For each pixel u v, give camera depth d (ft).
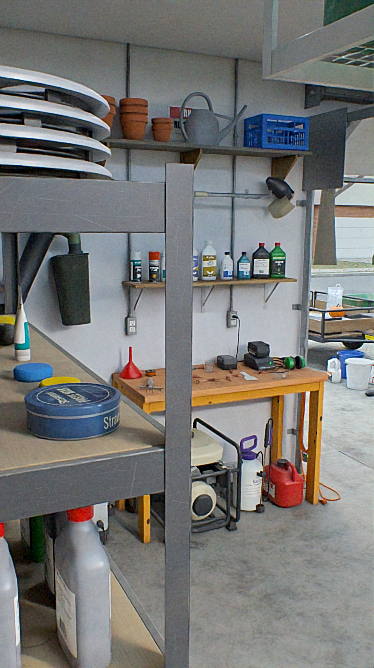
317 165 12.763
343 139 11.972
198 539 11.294
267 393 11.730
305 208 13.431
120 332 12.093
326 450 15.787
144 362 12.425
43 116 2.482
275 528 11.723
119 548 10.962
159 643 2.909
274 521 11.998
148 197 2.247
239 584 9.894
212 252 12.104
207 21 9.887
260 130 11.773
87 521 2.704
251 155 12.369
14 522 4.064
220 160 12.371
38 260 10.615
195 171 12.182
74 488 2.320
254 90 12.425
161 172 11.885
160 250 12.155
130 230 2.239
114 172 11.493
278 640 8.570
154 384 11.332
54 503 2.296
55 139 2.332
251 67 12.310
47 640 2.919
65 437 2.518
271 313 13.524
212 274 12.182
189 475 2.520
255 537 11.381
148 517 11.081
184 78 11.757
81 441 2.524
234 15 9.593
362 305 30.397
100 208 2.178
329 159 12.399
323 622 8.965
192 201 2.318
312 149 12.878
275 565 10.452
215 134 11.459
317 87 12.542
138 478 2.429
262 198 12.204
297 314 13.826
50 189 2.093
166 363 2.387
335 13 4.747
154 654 2.830
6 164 2.217
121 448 2.449
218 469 11.319
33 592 3.297
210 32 10.454
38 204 2.085
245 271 12.442
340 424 17.849
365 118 11.432
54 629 2.998
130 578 10.039
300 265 13.632
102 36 10.723
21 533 3.739
